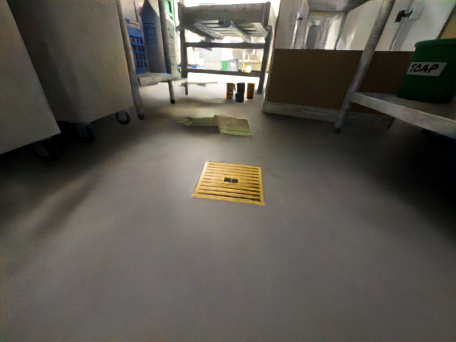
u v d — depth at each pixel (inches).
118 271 11.50
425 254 13.63
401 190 20.83
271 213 16.62
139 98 37.07
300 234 14.70
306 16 57.95
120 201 17.06
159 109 48.62
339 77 41.18
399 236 15.00
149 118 40.94
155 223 14.98
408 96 26.44
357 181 22.06
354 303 10.56
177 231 14.39
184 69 83.13
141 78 36.77
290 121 44.34
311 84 44.13
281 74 45.85
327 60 40.64
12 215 15.01
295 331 9.32
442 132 16.84
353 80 32.40
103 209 16.07
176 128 35.87
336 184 21.27
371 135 37.83
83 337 8.74
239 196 18.59
